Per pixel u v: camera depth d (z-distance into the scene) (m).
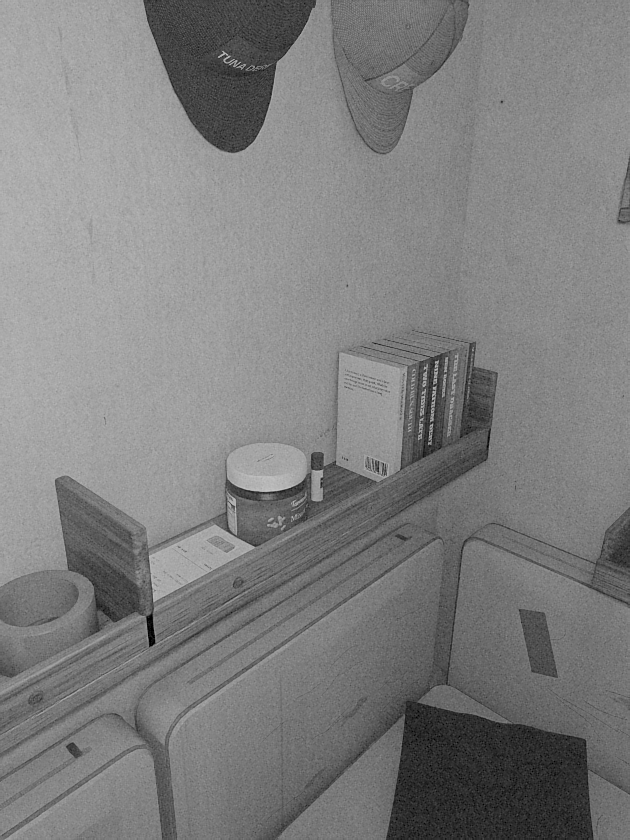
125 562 0.603
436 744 1.025
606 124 0.914
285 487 0.767
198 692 0.820
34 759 0.728
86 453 0.693
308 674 0.955
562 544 1.139
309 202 0.829
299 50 0.753
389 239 0.967
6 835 0.648
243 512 0.778
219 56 0.624
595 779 1.075
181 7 0.588
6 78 0.542
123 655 0.607
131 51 0.612
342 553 1.103
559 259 1.009
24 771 0.714
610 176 0.928
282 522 0.780
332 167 0.842
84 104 0.593
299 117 0.780
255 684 0.871
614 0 0.867
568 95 0.937
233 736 0.863
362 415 0.934
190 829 0.855
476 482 1.229
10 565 0.664
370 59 0.778
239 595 0.705
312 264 0.863
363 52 0.774
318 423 0.962
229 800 0.896
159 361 0.729
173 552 0.762
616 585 0.906
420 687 1.261
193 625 0.664
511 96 0.993
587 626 1.044
